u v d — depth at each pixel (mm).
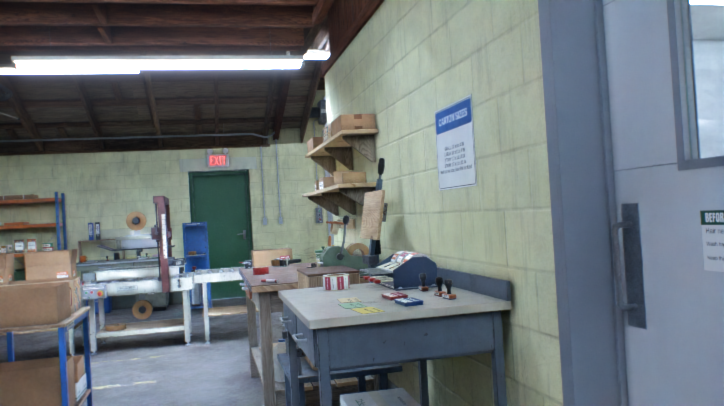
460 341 2237
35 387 3465
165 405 4410
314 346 2137
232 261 10304
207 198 10241
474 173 2533
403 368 3651
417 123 3182
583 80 1930
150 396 4665
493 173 2373
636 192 1839
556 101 1907
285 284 3725
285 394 3621
